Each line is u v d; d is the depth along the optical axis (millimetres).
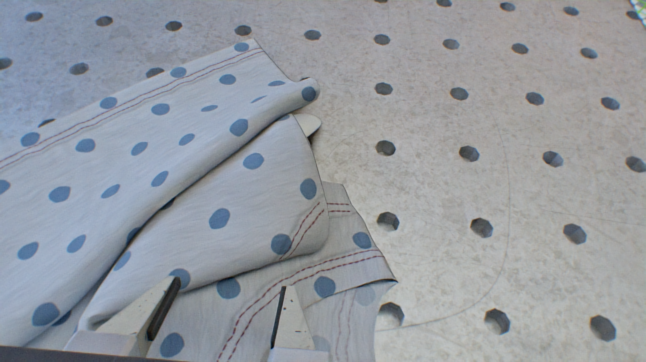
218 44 304
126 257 192
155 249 190
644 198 247
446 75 296
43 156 244
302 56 301
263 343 188
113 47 298
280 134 225
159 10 322
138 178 221
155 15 319
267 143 222
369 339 197
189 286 183
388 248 224
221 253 190
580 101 288
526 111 281
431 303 209
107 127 257
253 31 314
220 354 183
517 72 301
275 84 277
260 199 207
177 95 273
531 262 222
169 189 205
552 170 255
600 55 315
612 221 238
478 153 261
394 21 327
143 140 250
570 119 279
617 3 351
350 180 246
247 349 186
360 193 241
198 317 185
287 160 219
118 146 249
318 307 204
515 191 246
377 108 277
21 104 267
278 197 209
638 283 219
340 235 224
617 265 223
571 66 307
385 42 322
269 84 278
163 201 203
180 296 188
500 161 258
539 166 257
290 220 205
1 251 212
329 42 310
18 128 257
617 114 283
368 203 238
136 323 140
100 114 262
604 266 223
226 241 193
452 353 196
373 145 260
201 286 191
